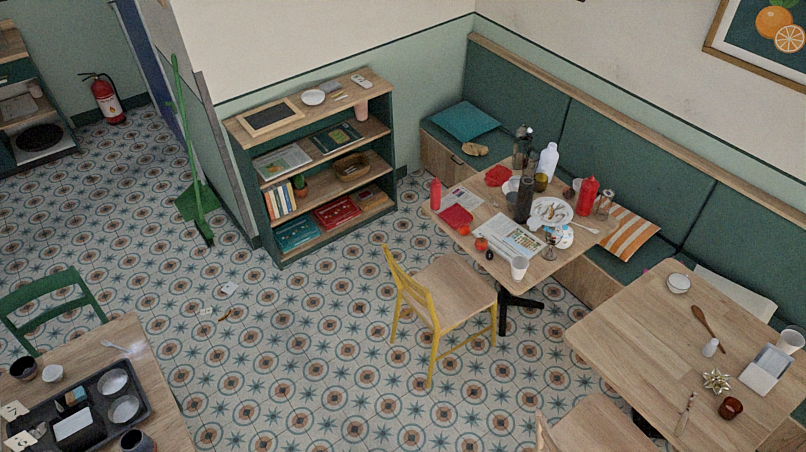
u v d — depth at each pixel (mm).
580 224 2582
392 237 3570
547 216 2618
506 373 2851
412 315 3126
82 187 4005
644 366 2045
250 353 2974
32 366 2088
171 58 2821
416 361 2914
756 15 2114
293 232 3427
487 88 3569
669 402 1942
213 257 3482
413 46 3339
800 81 2087
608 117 2854
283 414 2720
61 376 2061
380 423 2675
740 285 2596
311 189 3331
